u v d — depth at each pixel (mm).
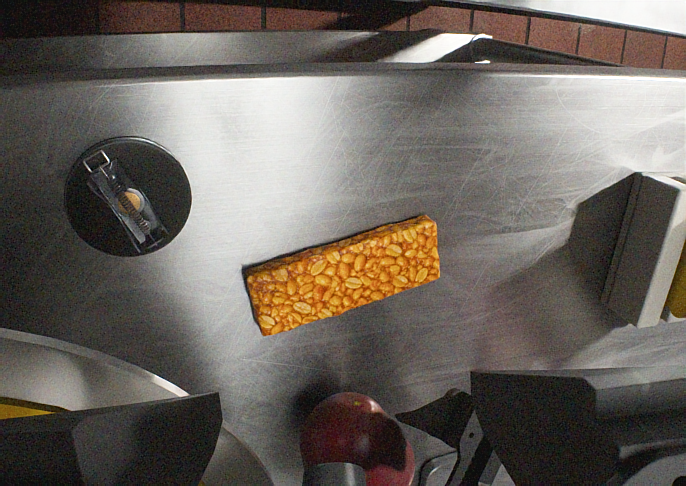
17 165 272
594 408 104
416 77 328
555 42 1386
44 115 268
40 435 102
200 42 888
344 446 346
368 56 993
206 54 899
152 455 133
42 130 270
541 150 379
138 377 214
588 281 445
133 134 287
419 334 405
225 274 335
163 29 1076
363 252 345
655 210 400
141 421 129
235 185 316
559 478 122
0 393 196
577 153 391
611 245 439
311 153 324
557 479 123
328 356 385
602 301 455
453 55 1046
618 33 1440
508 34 1333
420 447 453
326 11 1170
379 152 339
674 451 92
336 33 957
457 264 392
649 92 393
